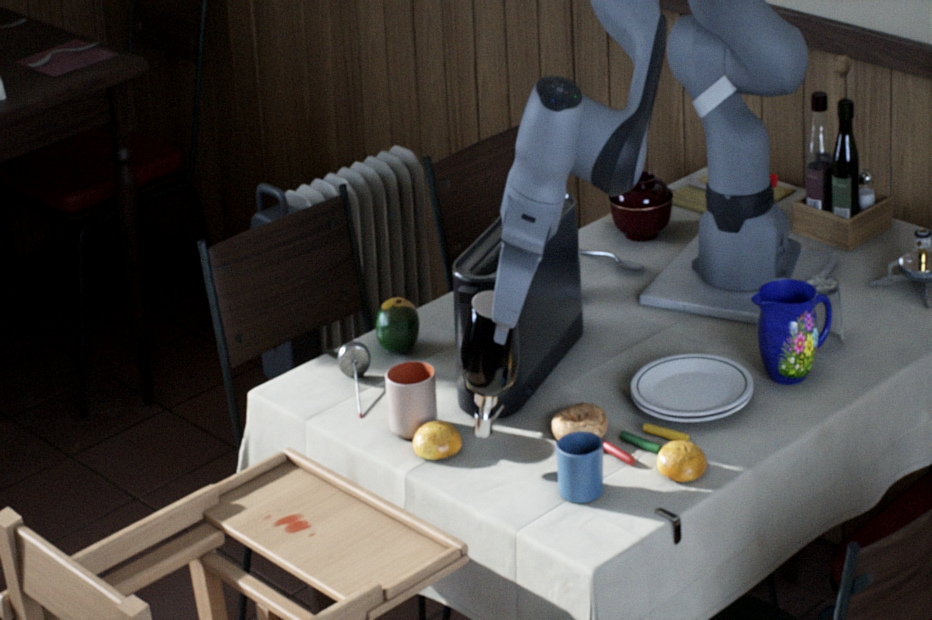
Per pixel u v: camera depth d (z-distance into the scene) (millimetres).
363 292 4088
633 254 3886
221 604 3229
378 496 3182
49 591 2876
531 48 4669
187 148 5836
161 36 5628
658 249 3898
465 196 4234
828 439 3290
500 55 4754
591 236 3972
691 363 3434
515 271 3018
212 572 3156
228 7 5520
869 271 3748
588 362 3516
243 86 5554
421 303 4961
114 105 5114
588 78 4556
